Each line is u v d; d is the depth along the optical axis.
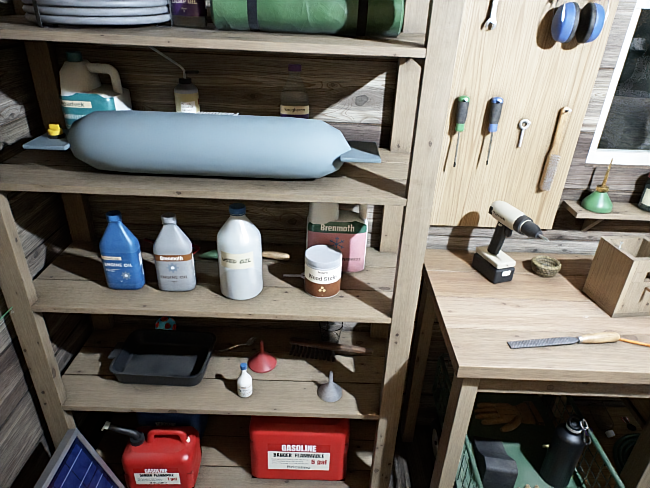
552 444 1.546
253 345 1.781
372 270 1.555
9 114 1.350
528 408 1.837
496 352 1.226
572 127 1.481
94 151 1.153
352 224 1.455
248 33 1.134
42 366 1.420
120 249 1.338
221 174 1.203
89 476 1.435
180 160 1.161
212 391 1.575
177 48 1.395
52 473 1.308
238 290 1.360
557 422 1.773
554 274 1.547
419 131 1.083
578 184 1.592
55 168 1.249
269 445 1.704
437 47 0.999
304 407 1.531
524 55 1.383
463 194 1.587
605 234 1.679
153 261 1.551
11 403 1.404
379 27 1.137
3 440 1.374
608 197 1.528
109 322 1.817
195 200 1.622
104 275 1.468
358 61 1.412
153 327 1.851
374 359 1.740
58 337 1.642
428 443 2.055
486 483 1.554
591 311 1.403
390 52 1.006
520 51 1.378
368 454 1.912
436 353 1.937
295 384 1.617
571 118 1.468
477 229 1.670
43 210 1.525
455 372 1.203
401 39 1.153
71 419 1.562
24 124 1.417
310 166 1.171
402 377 1.436
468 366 1.179
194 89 1.358
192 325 1.876
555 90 1.429
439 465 1.438
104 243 1.333
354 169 1.336
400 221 1.609
